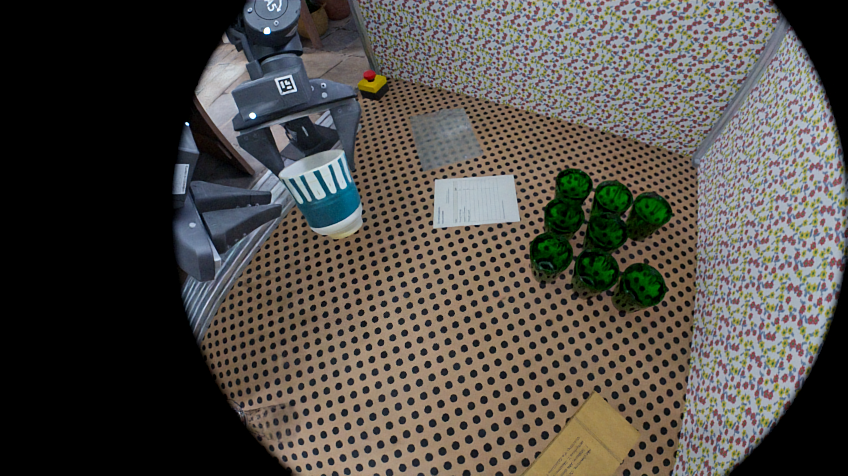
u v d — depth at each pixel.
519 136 0.871
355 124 0.350
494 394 0.517
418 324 0.579
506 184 0.772
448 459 0.457
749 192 0.533
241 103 0.237
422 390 0.515
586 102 0.837
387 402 0.501
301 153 0.754
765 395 0.327
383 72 1.010
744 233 0.513
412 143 0.844
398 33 0.857
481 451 0.466
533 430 0.486
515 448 0.470
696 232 0.711
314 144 0.756
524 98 0.902
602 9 0.624
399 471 0.442
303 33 2.457
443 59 0.885
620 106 0.808
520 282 0.632
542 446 0.473
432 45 0.856
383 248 0.665
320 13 2.416
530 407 0.506
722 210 0.620
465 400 0.509
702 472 0.369
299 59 0.307
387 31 0.863
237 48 0.473
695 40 0.599
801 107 0.418
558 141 0.865
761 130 0.540
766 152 0.506
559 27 0.692
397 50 0.912
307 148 0.752
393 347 0.553
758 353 0.376
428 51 0.878
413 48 0.886
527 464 0.457
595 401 0.502
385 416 0.488
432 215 0.716
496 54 0.812
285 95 0.253
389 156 0.815
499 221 0.710
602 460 0.450
